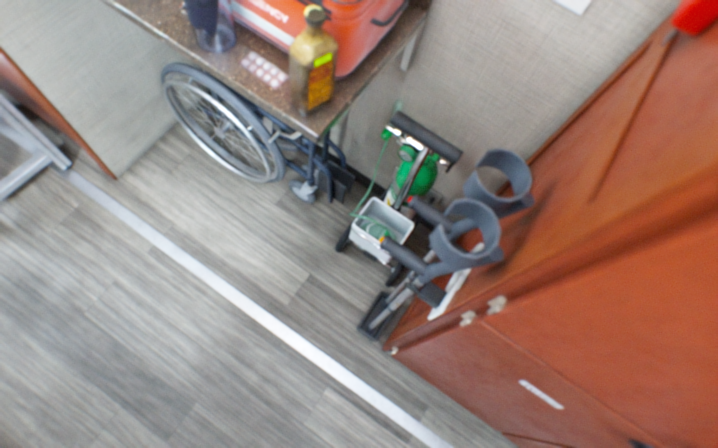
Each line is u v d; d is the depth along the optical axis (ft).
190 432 4.927
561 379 2.521
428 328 3.542
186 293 5.461
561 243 1.680
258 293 5.565
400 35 3.152
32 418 4.804
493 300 2.370
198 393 5.077
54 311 5.209
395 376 5.400
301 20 2.566
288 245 5.834
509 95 3.509
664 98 1.711
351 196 6.192
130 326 5.248
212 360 5.221
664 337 1.597
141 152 5.997
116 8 3.005
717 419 1.844
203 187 5.984
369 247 4.425
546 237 1.910
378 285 5.783
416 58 3.779
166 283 5.475
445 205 5.409
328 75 2.582
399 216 4.330
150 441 4.851
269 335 5.399
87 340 5.139
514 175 2.484
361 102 4.747
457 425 5.282
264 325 5.429
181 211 5.828
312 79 2.507
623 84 2.470
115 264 5.484
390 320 5.638
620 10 2.559
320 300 5.625
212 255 5.668
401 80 4.107
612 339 1.825
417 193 4.121
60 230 5.554
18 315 5.150
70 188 5.763
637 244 1.402
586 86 3.057
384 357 5.466
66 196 5.719
